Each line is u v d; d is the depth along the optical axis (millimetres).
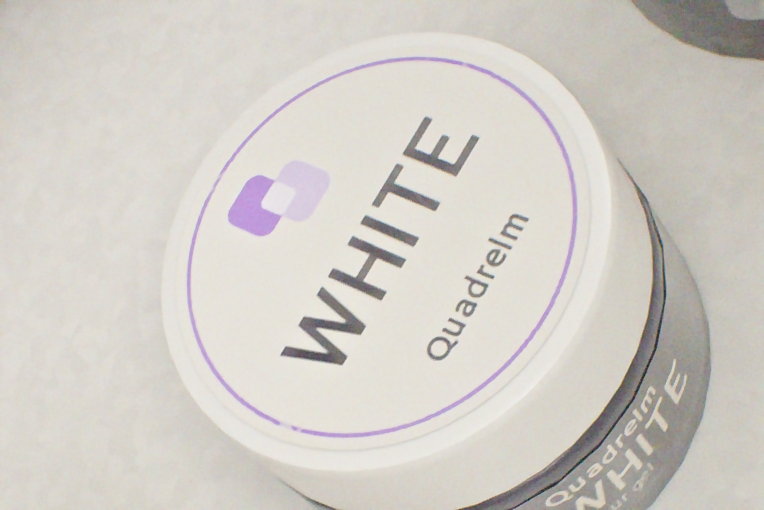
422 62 213
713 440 225
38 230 272
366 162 211
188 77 272
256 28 271
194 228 216
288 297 208
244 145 218
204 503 247
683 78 243
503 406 195
